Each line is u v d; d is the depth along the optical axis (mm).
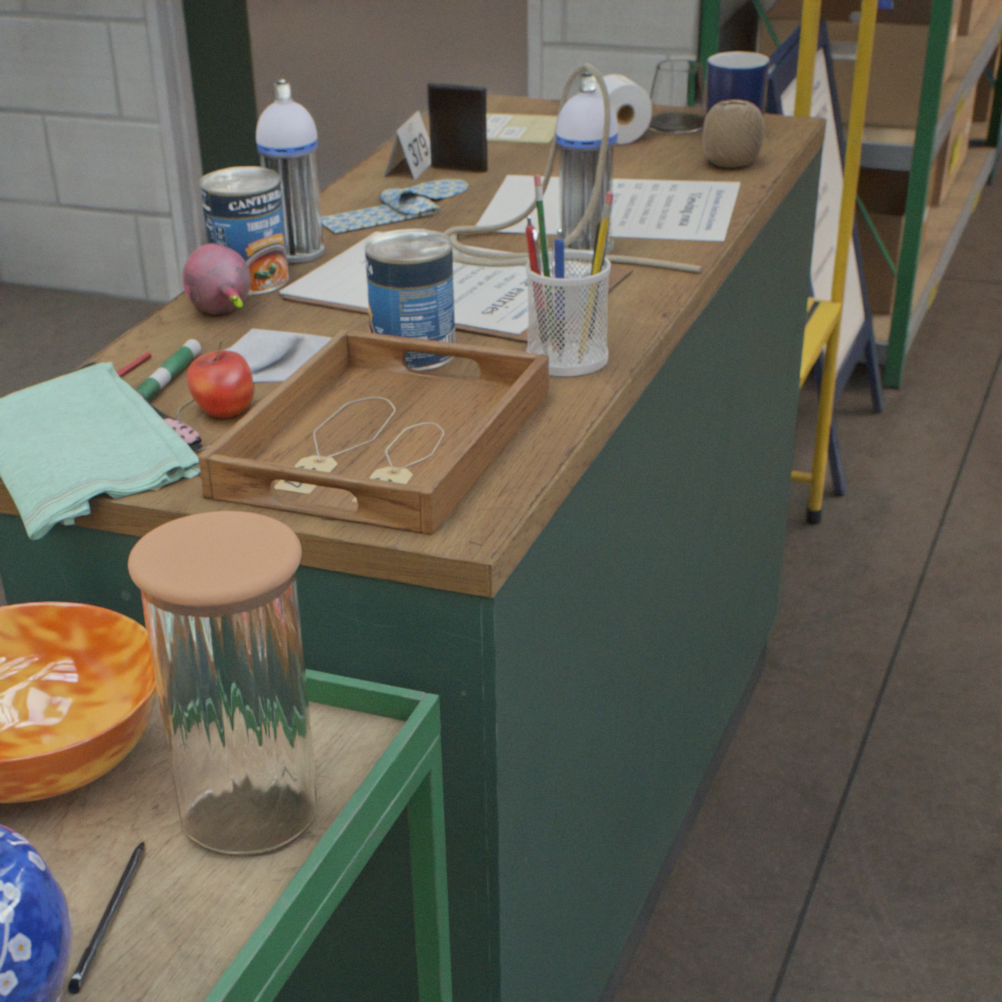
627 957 2277
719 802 2575
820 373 3208
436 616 1433
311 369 1618
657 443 1806
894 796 2568
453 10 6744
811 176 2301
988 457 3450
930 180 3970
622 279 1862
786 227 2213
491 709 1468
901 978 2254
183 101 4039
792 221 2242
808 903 2381
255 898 1239
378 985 1738
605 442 1615
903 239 3539
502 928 1627
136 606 1562
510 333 1749
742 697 2712
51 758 1252
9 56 4095
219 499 1485
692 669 2229
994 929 2323
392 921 1674
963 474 3395
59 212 4297
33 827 1319
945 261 4114
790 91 3055
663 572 1956
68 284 4413
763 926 2348
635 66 3535
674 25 3457
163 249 4240
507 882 1610
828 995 2234
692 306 1825
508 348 1728
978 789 2573
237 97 4584
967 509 3278
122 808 1333
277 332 1785
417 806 1446
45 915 1049
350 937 1712
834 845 2481
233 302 1780
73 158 4188
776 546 2649
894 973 2262
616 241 1966
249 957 1152
